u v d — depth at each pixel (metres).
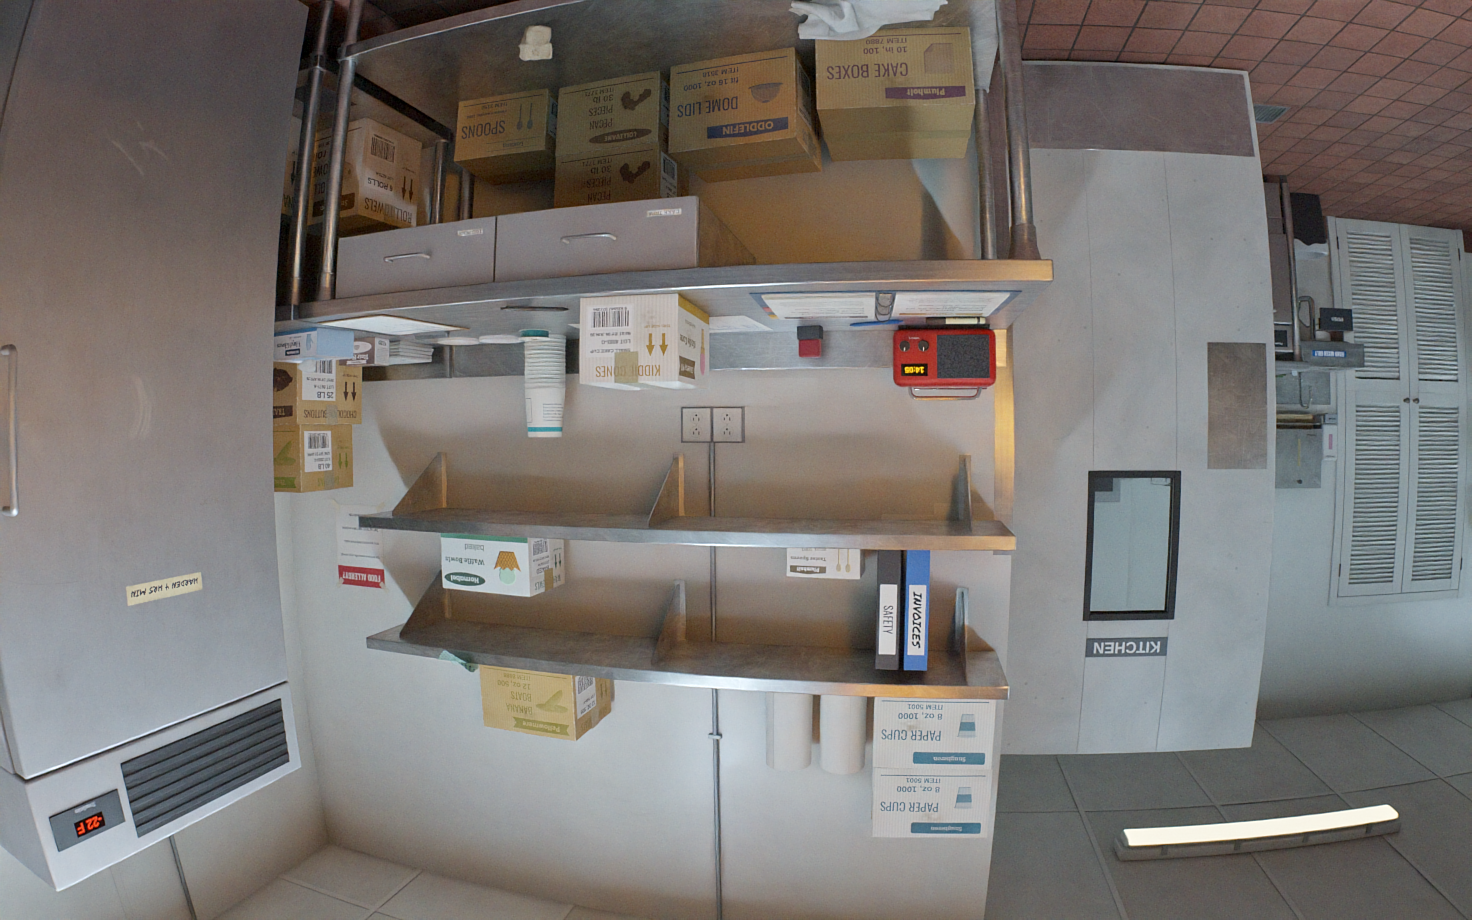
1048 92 2.112
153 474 1.190
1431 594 3.286
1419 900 1.717
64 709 0.944
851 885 2.079
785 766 1.945
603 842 2.228
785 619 2.097
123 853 1.009
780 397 2.085
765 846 2.126
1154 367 2.081
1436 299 3.256
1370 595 3.372
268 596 1.488
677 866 2.182
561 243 1.475
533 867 2.282
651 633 2.174
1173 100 2.036
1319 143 2.468
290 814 2.287
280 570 2.370
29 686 0.879
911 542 1.729
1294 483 3.368
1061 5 1.796
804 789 2.099
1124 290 2.092
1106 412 2.113
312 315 1.564
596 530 1.876
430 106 1.927
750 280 1.368
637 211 1.443
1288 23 1.673
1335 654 3.430
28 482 0.914
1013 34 1.291
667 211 1.430
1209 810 2.669
